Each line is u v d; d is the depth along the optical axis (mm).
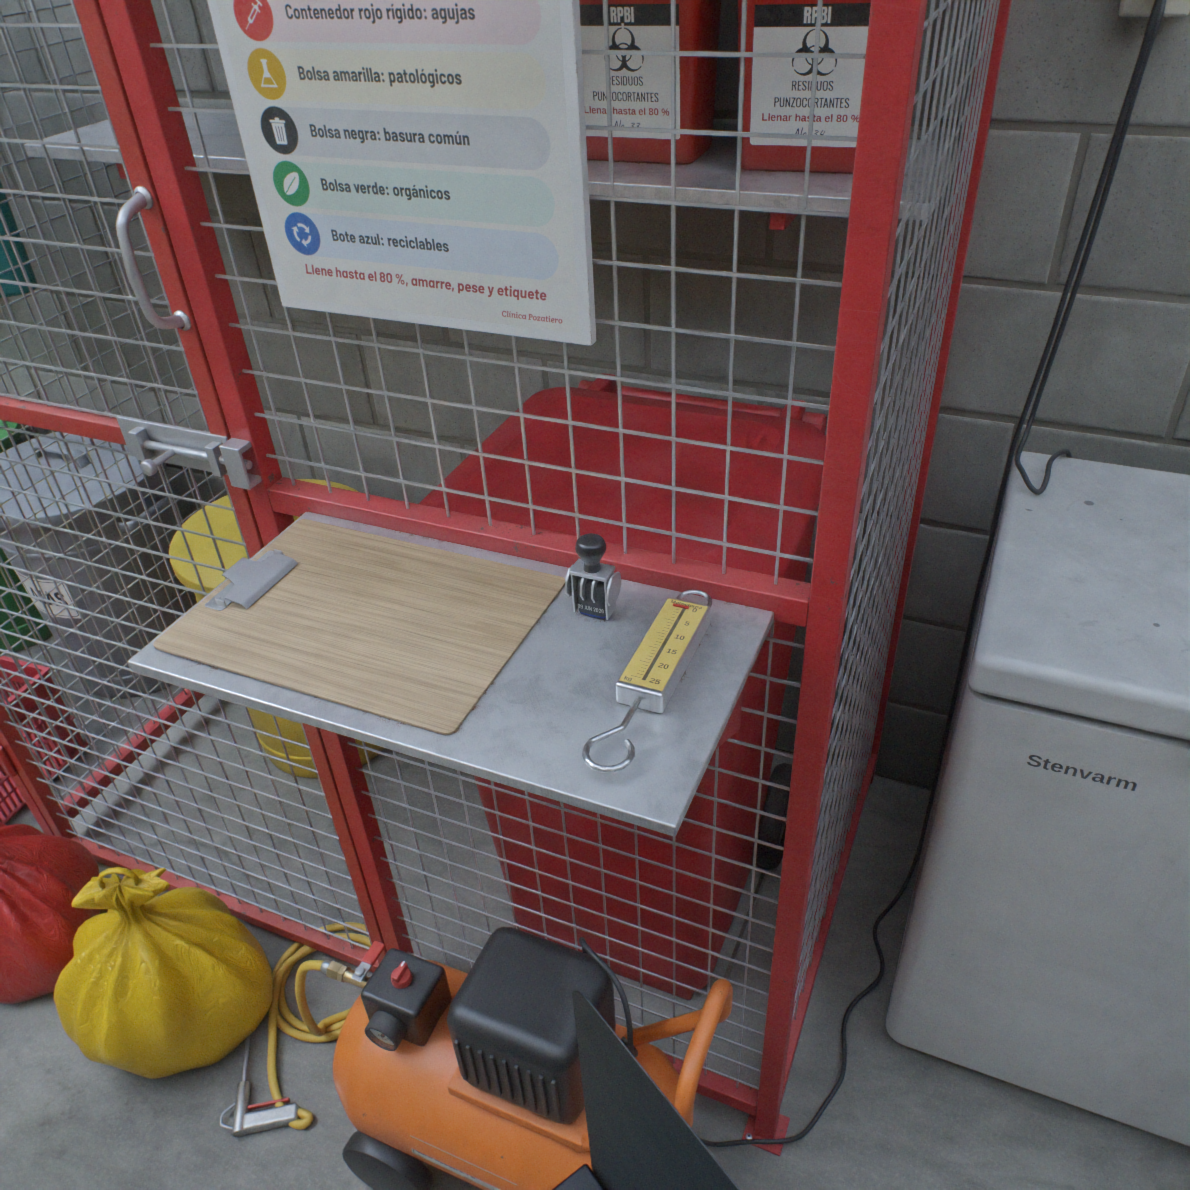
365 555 1009
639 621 908
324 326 1984
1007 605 1156
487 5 698
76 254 2143
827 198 1164
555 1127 1210
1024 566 1215
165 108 876
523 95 725
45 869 1716
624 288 1667
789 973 1229
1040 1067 1458
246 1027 1630
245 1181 1494
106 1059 1514
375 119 784
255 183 866
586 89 1293
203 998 1568
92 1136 1559
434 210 809
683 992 1677
